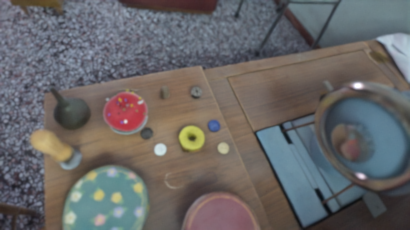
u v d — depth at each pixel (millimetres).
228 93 452
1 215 855
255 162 381
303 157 398
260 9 1964
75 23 1494
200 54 1534
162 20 1659
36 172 968
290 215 343
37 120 1093
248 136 406
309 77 519
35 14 1477
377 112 212
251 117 430
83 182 261
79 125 334
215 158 353
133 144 342
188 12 1752
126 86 396
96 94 377
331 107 263
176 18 1699
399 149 200
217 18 1786
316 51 577
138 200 261
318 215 346
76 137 332
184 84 421
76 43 1401
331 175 385
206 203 273
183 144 340
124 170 277
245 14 1882
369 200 377
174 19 1689
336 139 239
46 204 279
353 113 235
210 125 381
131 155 332
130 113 325
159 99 394
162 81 416
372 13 1298
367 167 233
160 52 1481
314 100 482
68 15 1523
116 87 392
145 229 284
